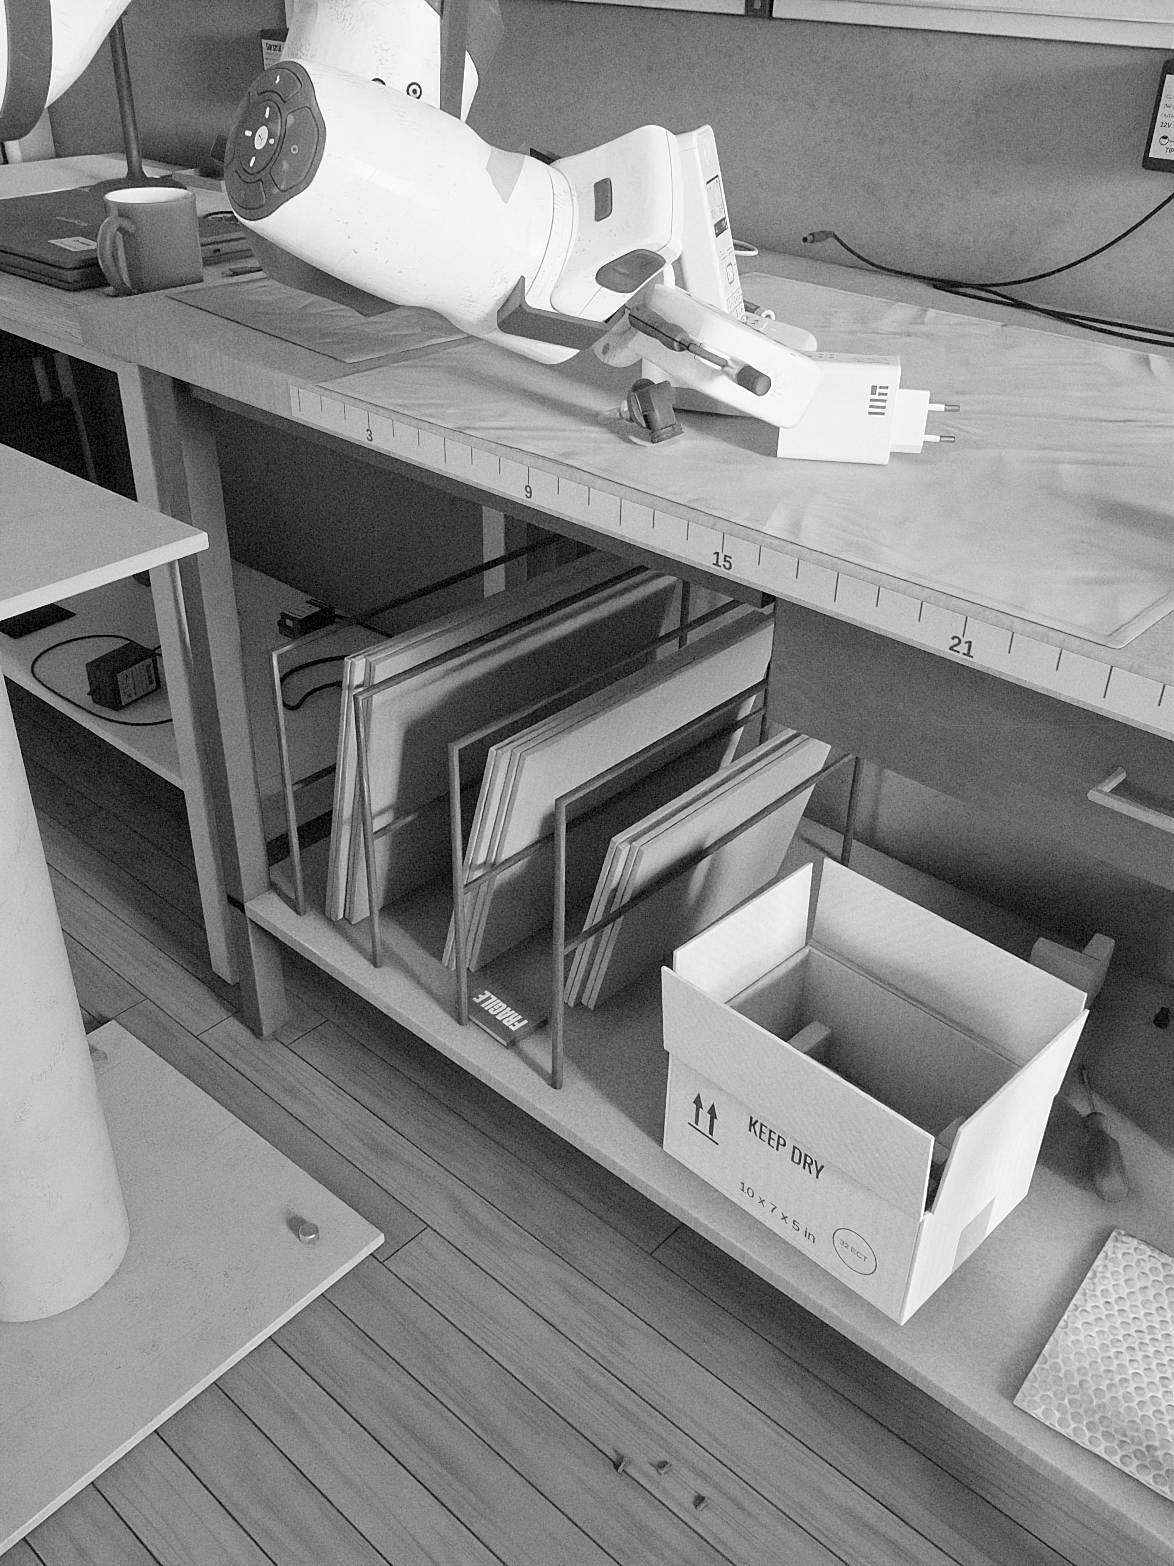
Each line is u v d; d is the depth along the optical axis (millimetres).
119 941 1707
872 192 1280
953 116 1203
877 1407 1198
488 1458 1152
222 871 1560
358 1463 1147
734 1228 1108
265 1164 1396
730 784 1266
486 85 1536
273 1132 1450
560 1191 1391
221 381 1041
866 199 1287
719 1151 1118
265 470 2113
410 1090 1504
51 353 2194
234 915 1479
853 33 1234
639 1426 1179
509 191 648
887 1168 964
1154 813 681
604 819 1378
